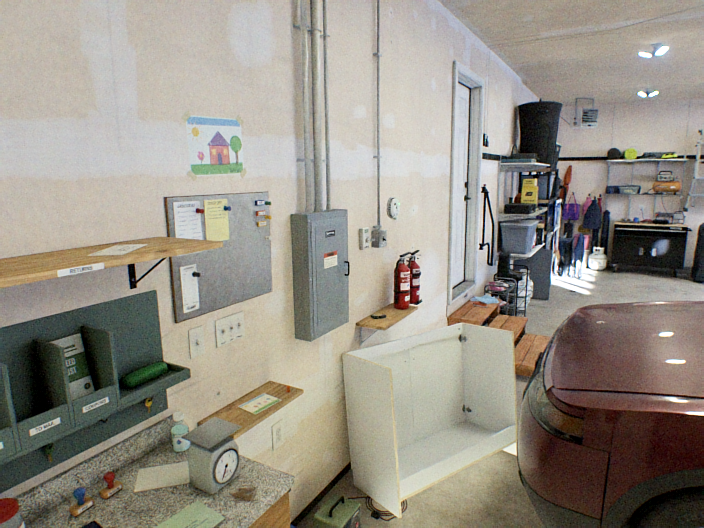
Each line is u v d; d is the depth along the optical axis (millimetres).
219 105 1767
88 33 1311
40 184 1239
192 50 1634
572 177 9315
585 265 9186
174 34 1563
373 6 2720
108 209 1417
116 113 1410
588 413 1842
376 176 2936
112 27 1371
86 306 1377
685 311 2708
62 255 1204
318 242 2247
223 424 1461
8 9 1131
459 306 4734
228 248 1858
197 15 1637
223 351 1899
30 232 1228
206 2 1666
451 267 4318
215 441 1366
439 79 3746
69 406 1209
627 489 1800
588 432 1845
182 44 1595
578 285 7800
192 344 1746
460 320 4373
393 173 3147
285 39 2064
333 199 2524
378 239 2920
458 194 4737
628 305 3136
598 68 5872
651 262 8420
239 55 1832
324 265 2310
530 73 6187
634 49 4957
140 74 1468
